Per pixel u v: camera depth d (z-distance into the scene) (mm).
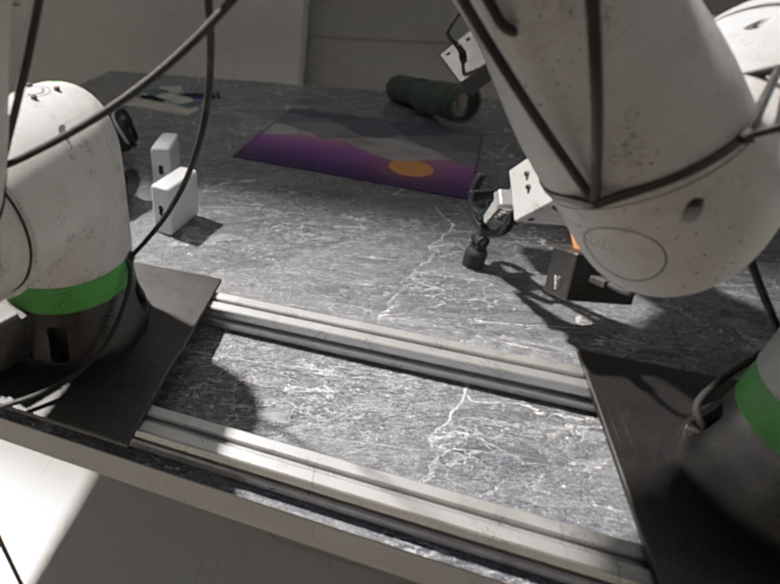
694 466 384
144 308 555
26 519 1089
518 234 765
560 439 461
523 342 569
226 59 1727
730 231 264
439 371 521
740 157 252
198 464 438
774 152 261
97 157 417
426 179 929
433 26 1605
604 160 269
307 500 411
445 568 377
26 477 1173
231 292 656
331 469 409
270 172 973
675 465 397
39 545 1042
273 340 579
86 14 1815
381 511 386
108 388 475
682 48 239
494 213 589
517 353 554
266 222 809
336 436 469
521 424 476
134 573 994
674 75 241
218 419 487
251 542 1041
